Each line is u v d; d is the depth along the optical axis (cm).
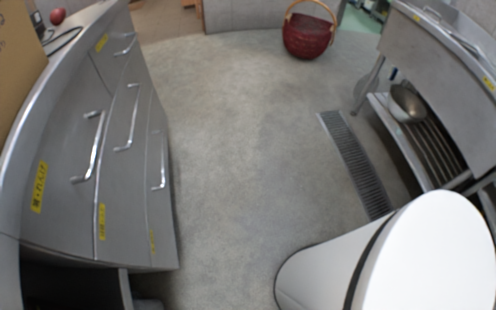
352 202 92.2
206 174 97.4
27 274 23.3
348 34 203.9
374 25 247.5
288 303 44.8
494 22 37.8
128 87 51.0
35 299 18.3
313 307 27.1
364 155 108.3
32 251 13.2
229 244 80.2
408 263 16.1
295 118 119.7
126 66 49.7
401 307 13.3
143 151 58.2
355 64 162.6
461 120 48.5
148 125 67.1
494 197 42.5
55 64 17.8
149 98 71.9
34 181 14.0
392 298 14.2
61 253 16.2
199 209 87.8
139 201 47.4
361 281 17.8
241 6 161.3
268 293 69.4
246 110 121.3
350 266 22.7
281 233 83.7
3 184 8.2
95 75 31.9
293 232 84.1
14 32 8.7
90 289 27.9
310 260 43.9
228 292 68.9
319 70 150.3
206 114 118.4
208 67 145.3
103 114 29.0
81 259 20.9
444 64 49.6
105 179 32.9
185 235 80.8
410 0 57.9
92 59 30.3
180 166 99.0
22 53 11.6
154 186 62.2
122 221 35.6
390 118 102.0
